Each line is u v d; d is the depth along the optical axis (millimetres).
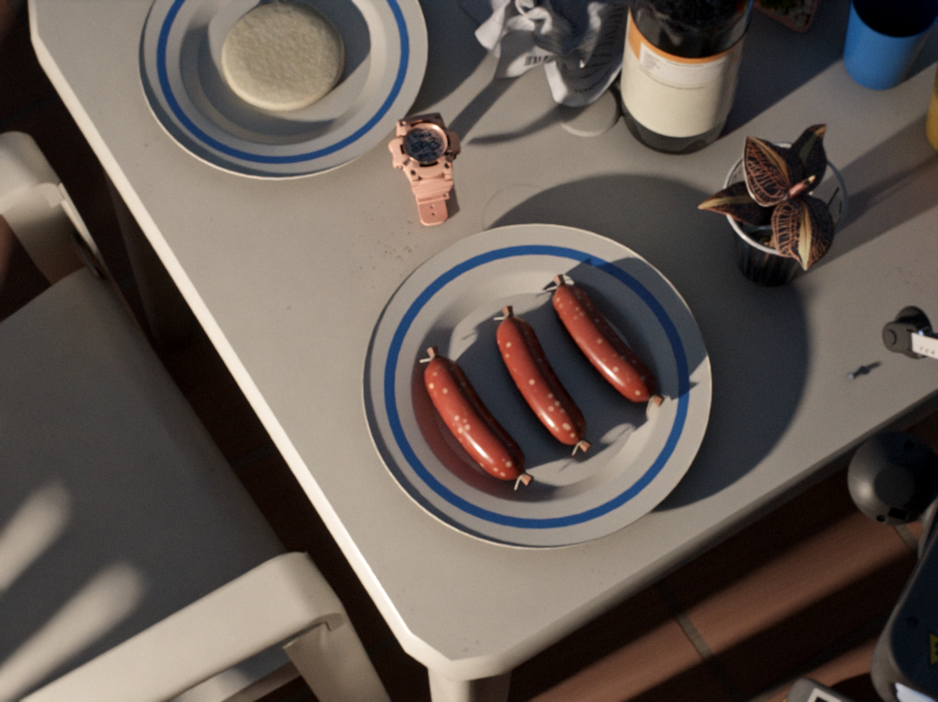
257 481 2493
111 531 2037
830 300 1785
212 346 2555
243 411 2524
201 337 2559
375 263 1801
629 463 1720
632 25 1697
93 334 2096
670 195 1821
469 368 1761
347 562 2457
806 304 1784
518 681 2405
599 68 1859
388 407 1736
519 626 1687
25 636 2005
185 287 1800
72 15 1891
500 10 1819
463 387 1723
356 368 1767
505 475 1706
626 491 1709
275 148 1823
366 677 1989
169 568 2021
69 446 2067
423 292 1772
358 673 1963
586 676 2406
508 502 1708
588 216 1814
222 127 1833
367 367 1746
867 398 1753
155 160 1838
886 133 1840
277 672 1982
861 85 1855
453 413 1716
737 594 2439
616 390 1734
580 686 2402
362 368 1767
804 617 2428
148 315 2496
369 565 1706
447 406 1719
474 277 1778
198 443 2059
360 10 1879
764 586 2442
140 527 2037
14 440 2071
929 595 981
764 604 2434
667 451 1720
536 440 1737
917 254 1799
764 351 1769
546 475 1727
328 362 1769
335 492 1728
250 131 1840
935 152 1833
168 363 2547
